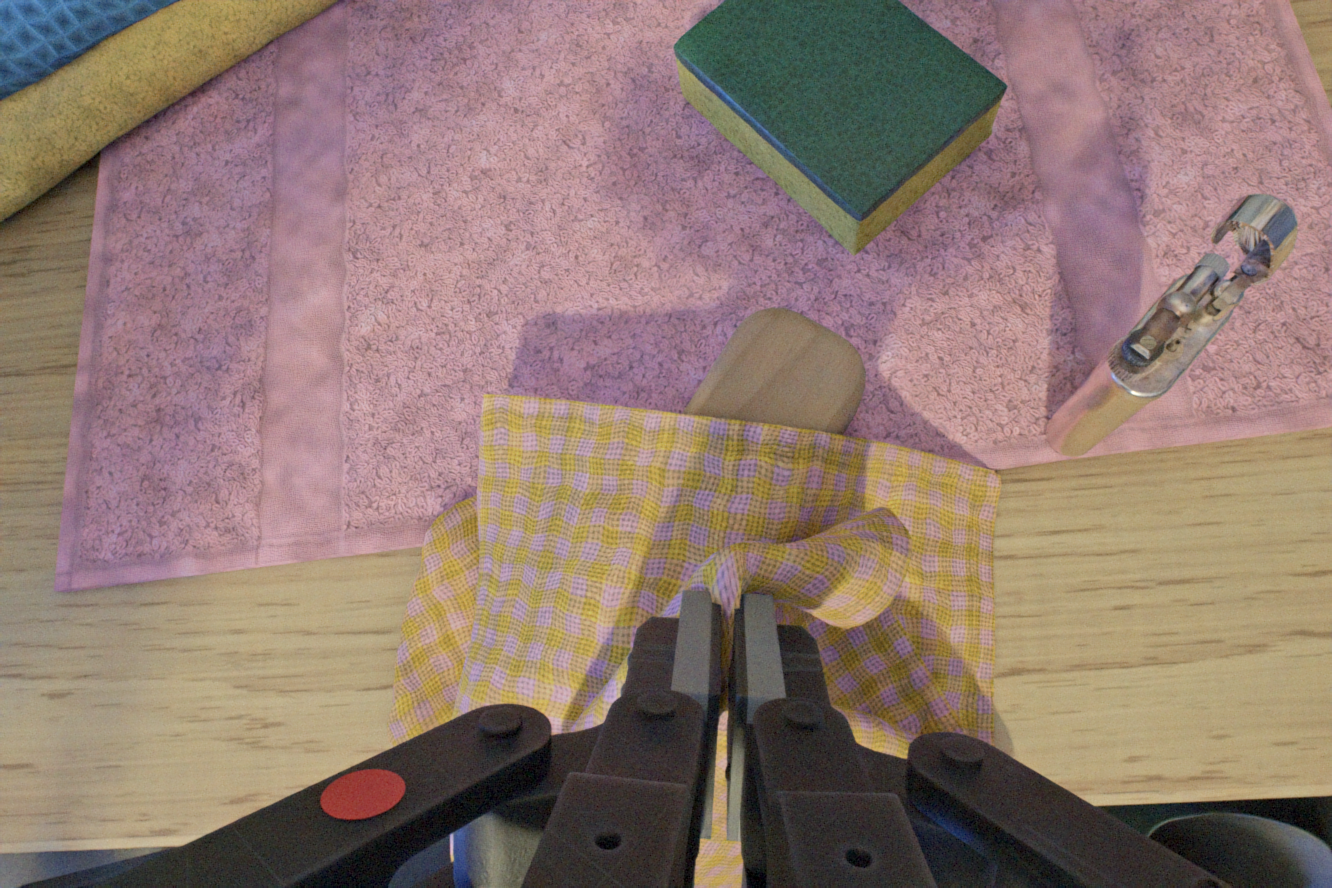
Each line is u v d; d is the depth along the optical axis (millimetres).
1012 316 248
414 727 225
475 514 241
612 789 85
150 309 278
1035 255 253
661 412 212
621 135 277
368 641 245
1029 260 252
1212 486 233
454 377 260
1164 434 233
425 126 286
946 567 226
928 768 100
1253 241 168
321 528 251
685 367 253
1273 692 218
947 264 254
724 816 170
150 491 260
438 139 284
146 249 284
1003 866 91
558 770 104
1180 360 185
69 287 289
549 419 222
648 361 255
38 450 273
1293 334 238
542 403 222
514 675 208
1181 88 263
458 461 252
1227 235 248
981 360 244
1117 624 226
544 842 78
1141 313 244
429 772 95
